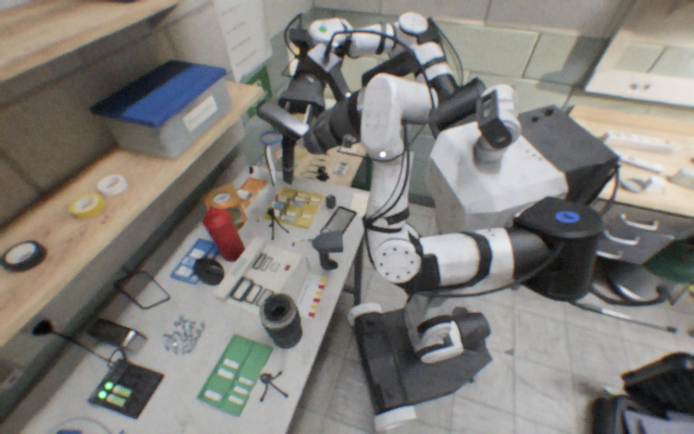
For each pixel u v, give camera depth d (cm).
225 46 109.0
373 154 49.7
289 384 80.1
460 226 64.7
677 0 120.9
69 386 79.6
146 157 76.0
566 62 147.1
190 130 76.9
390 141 46.4
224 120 86.7
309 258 105.1
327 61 50.4
